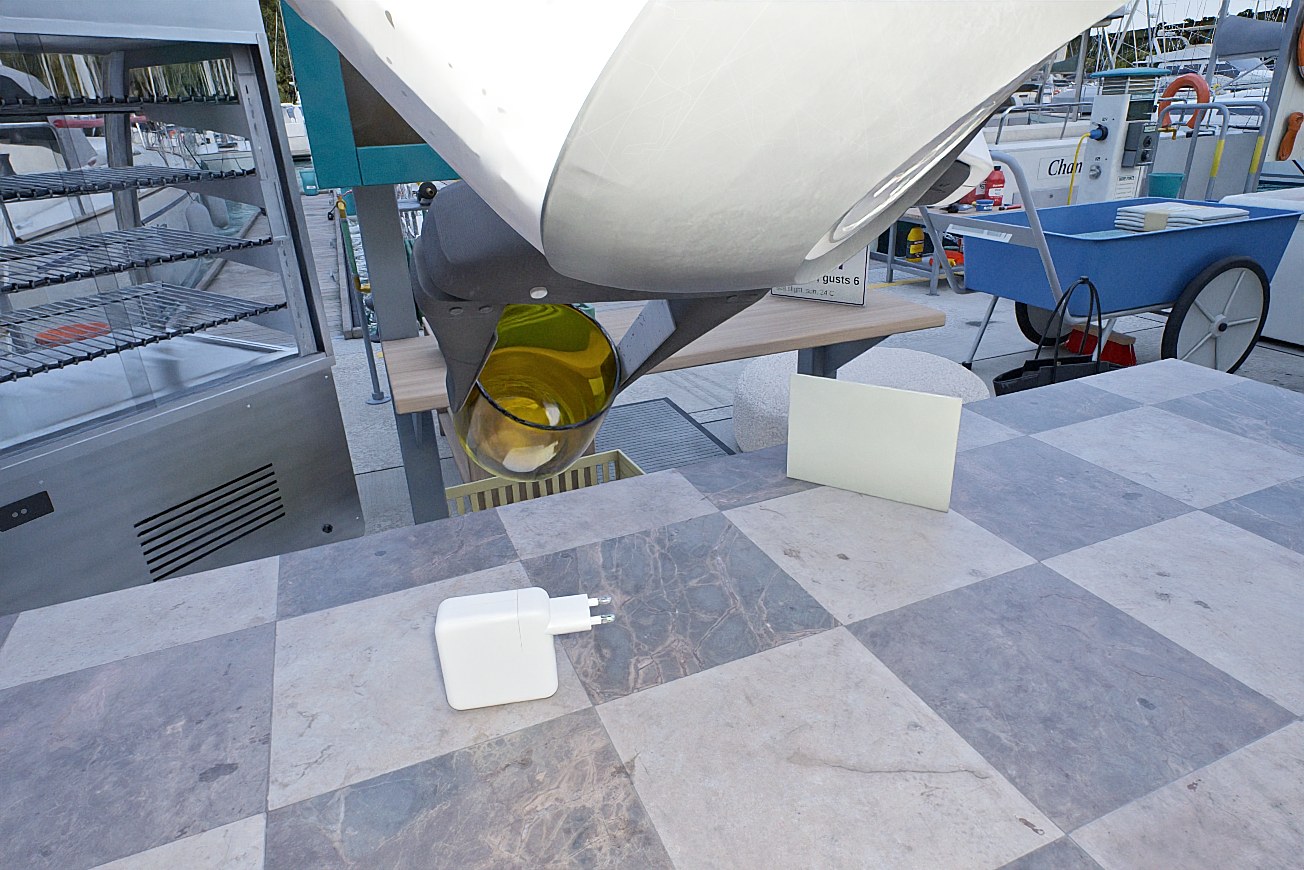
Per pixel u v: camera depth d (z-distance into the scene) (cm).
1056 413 85.9
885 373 236.7
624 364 39.4
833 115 6.9
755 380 242.4
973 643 50.7
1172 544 60.6
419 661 51.3
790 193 7.7
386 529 221.4
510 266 24.3
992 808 39.0
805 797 40.1
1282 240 285.6
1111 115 492.9
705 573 59.5
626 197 7.5
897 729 44.1
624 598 56.9
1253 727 43.2
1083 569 57.9
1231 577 56.2
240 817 40.4
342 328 435.9
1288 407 84.7
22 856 38.7
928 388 223.3
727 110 6.6
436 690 48.6
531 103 7.0
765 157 7.1
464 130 8.0
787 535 64.2
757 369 250.7
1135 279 265.7
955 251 477.7
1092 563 58.6
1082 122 680.9
